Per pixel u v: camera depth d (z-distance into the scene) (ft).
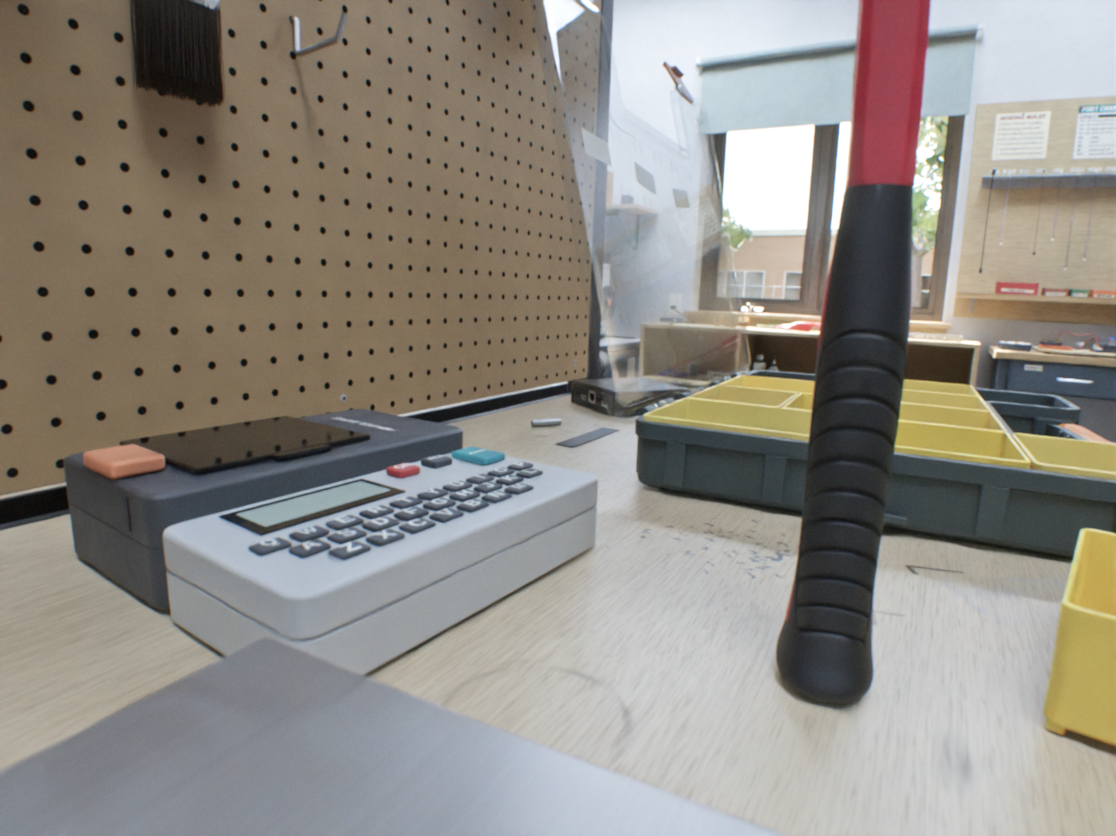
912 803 0.565
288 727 0.409
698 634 0.860
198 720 0.411
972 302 9.249
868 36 0.623
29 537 1.091
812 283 10.725
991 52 8.714
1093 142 8.251
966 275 9.254
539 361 2.724
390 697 0.446
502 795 0.360
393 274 1.948
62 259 1.193
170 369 1.402
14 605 0.856
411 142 1.941
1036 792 0.575
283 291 1.627
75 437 1.251
